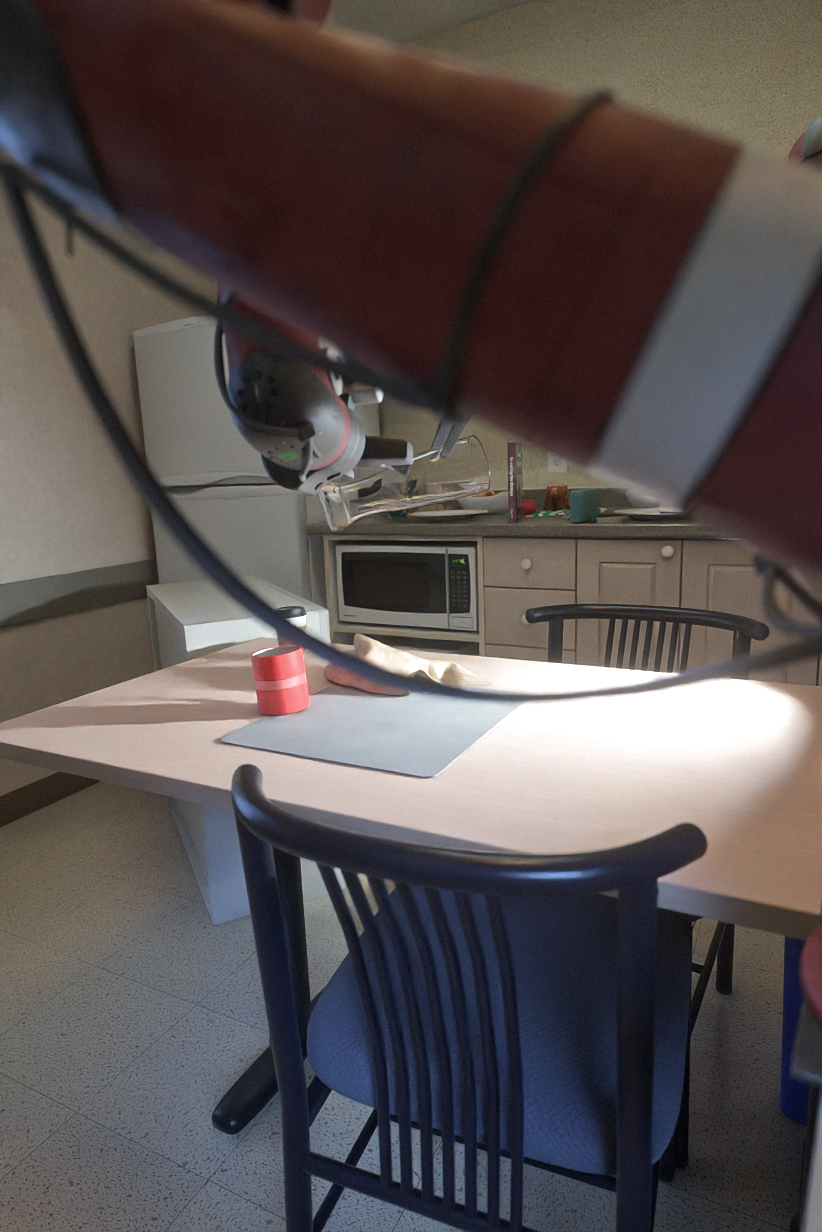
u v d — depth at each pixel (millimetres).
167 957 1788
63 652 2678
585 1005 909
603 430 231
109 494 2813
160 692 1348
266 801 726
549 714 1149
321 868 678
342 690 1308
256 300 280
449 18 2627
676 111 2419
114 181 264
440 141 215
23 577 2524
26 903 2040
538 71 2583
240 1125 1287
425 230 220
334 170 223
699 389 210
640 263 205
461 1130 815
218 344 697
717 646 2092
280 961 803
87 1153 1276
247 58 225
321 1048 895
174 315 3042
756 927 653
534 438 254
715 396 210
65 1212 1175
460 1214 799
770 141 2320
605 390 221
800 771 909
